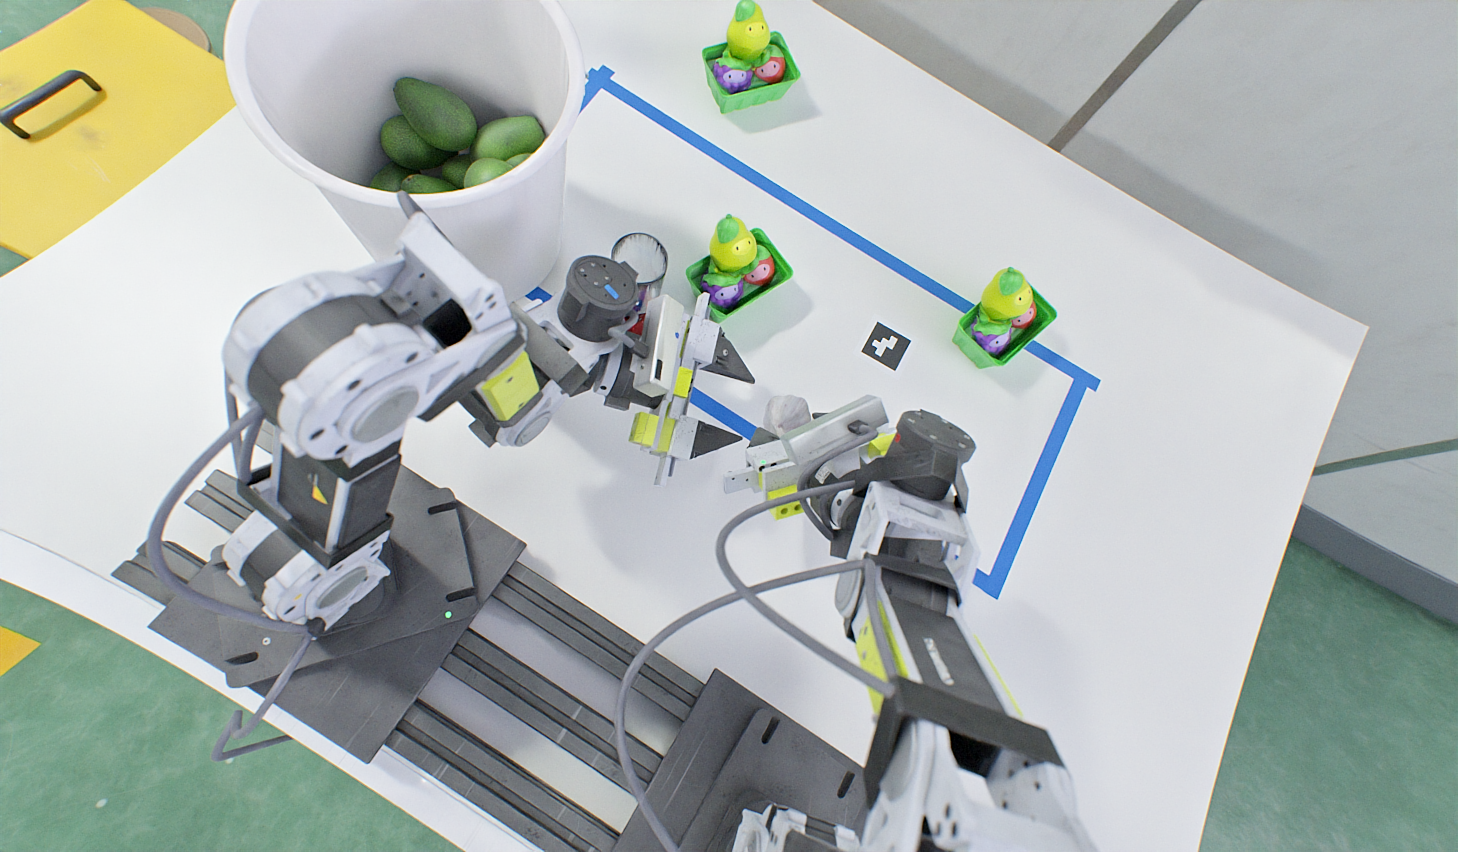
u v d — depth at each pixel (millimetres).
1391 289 1247
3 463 742
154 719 1387
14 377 766
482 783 688
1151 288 1012
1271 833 1635
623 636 737
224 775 1376
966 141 1039
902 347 928
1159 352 983
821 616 813
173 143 1249
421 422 810
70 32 1277
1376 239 1194
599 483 819
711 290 853
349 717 677
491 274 773
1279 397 989
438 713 718
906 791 355
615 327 633
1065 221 1024
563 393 649
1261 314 1025
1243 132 1154
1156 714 839
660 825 531
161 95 1270
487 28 750
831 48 1051
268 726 1406
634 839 682
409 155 815
